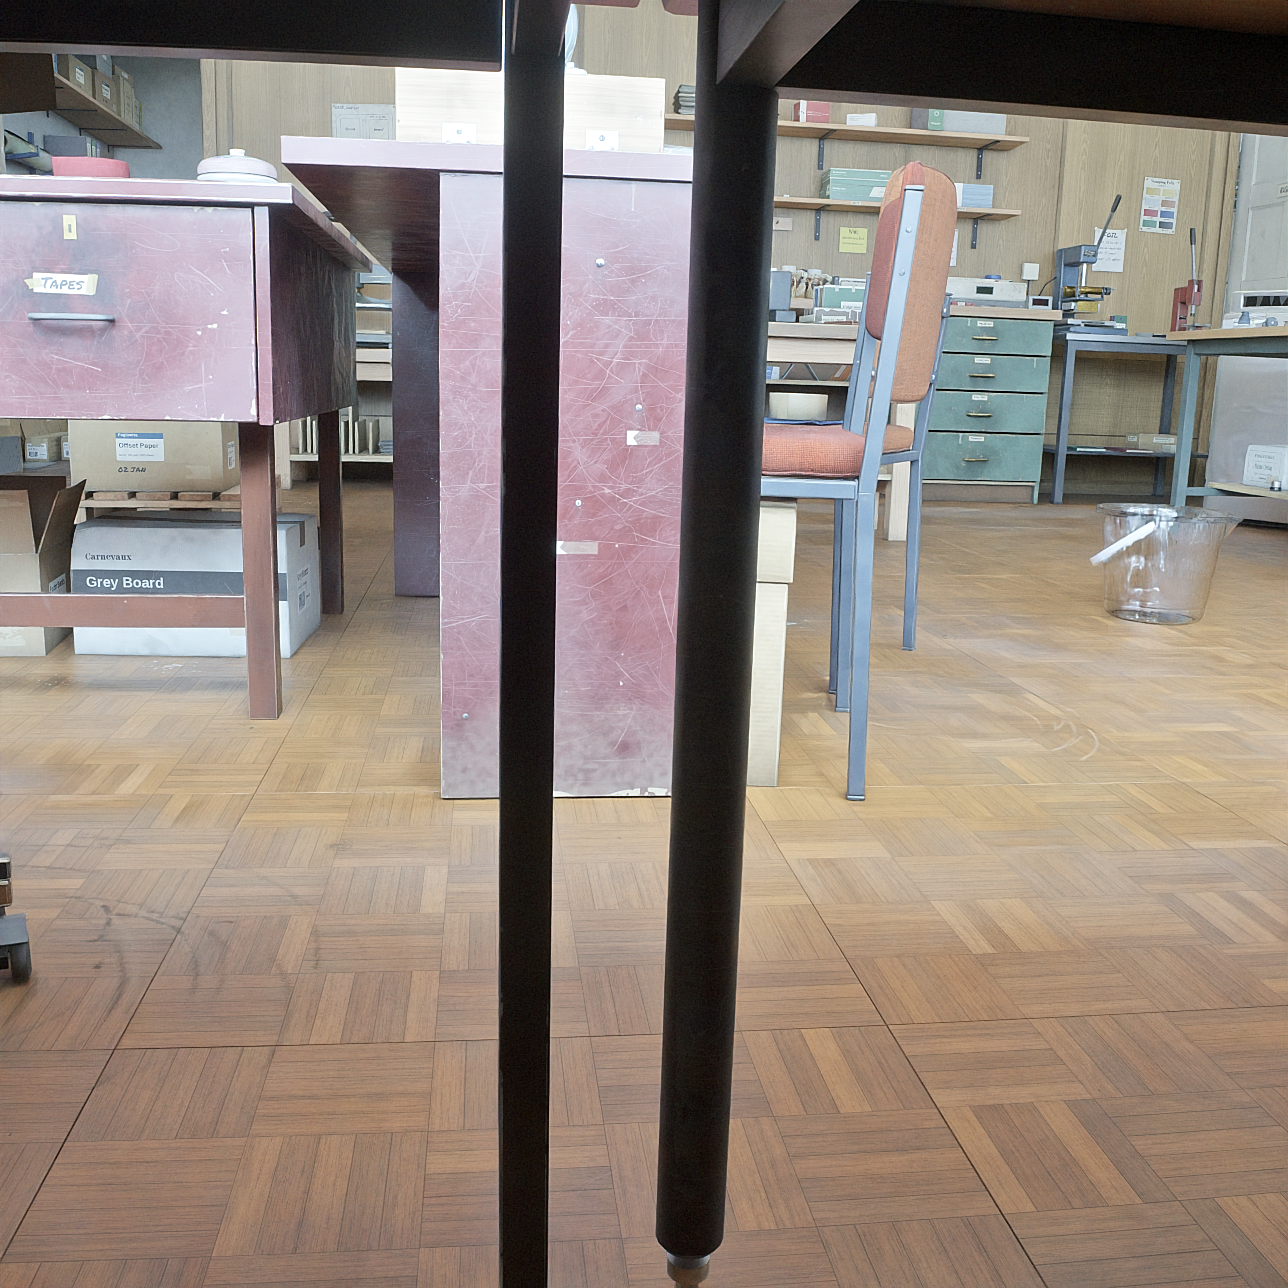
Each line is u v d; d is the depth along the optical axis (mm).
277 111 5809
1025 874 1388
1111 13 548
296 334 1871
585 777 1588
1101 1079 973
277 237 1691
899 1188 833
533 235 530
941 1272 753
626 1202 812
